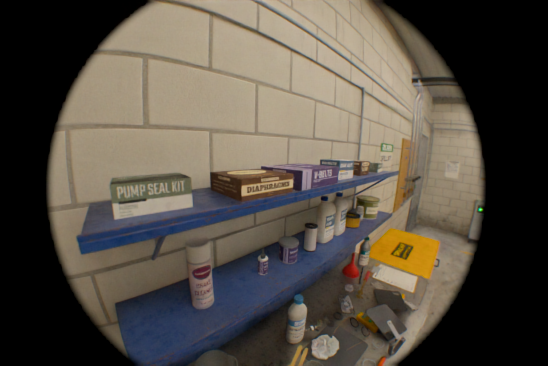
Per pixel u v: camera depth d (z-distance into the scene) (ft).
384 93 5.524
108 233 0.885
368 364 2.228
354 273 4.252
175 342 1.345
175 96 1.830
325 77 3.390
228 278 2.192
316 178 2.208
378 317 2.908
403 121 7.446
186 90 1.889
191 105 1.953
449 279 7.749
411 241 6.878
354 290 3.830
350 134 4.351
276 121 2.775
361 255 4.559
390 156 6.712
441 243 11.470
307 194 1.958
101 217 1.146
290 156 3.103
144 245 1.864
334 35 3.404
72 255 1.420
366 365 2.218
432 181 14.050
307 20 2.861
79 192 1.423
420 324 2.761
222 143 2.269
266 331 2.901
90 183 1.474
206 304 1.727
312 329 2.889
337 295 3.707
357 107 4.407
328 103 3.573
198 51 1.882
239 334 2.815
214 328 1.516
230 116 2.277
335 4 3.296
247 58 2.283
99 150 1.484
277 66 2.619
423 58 7.617
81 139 1.374
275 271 2.347
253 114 2.491
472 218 11.094
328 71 3.426
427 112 11.851
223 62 2.090
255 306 1.739
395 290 3.739
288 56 2.723
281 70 2.680
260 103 2.533
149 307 1.671
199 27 1.830
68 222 1.383
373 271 4.429
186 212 1.317
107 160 1.540
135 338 1.311
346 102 4.022
